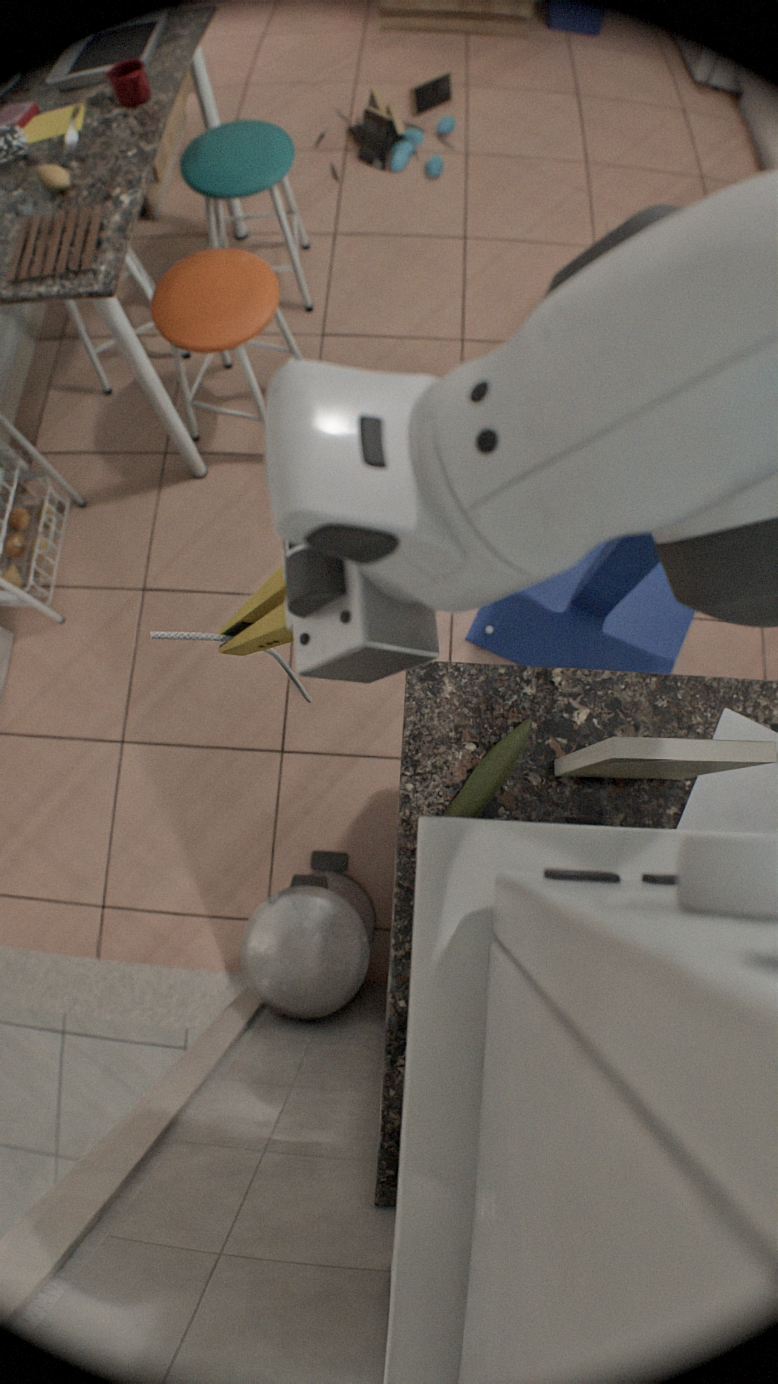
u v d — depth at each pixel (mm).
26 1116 1500
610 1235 110
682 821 733
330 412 214
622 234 204
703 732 752
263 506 1795
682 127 2074
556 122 2074
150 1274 463
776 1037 71
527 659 1684
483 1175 257
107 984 1559
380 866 1605
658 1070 102
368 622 275
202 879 1607
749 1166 71
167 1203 574
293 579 288
